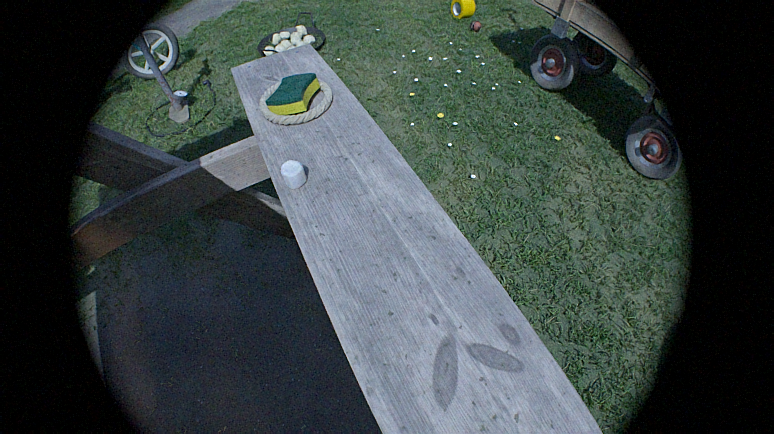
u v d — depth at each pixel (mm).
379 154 419
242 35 1617
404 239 346
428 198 377
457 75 1309
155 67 1007
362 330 292
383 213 366
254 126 459
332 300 308
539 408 249
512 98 1194
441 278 319
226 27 1710
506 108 1182
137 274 800
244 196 597
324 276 323
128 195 431
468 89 1232
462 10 1584
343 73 1319
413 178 395
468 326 292
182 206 496
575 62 1055
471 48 1437
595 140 1073
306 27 1557
